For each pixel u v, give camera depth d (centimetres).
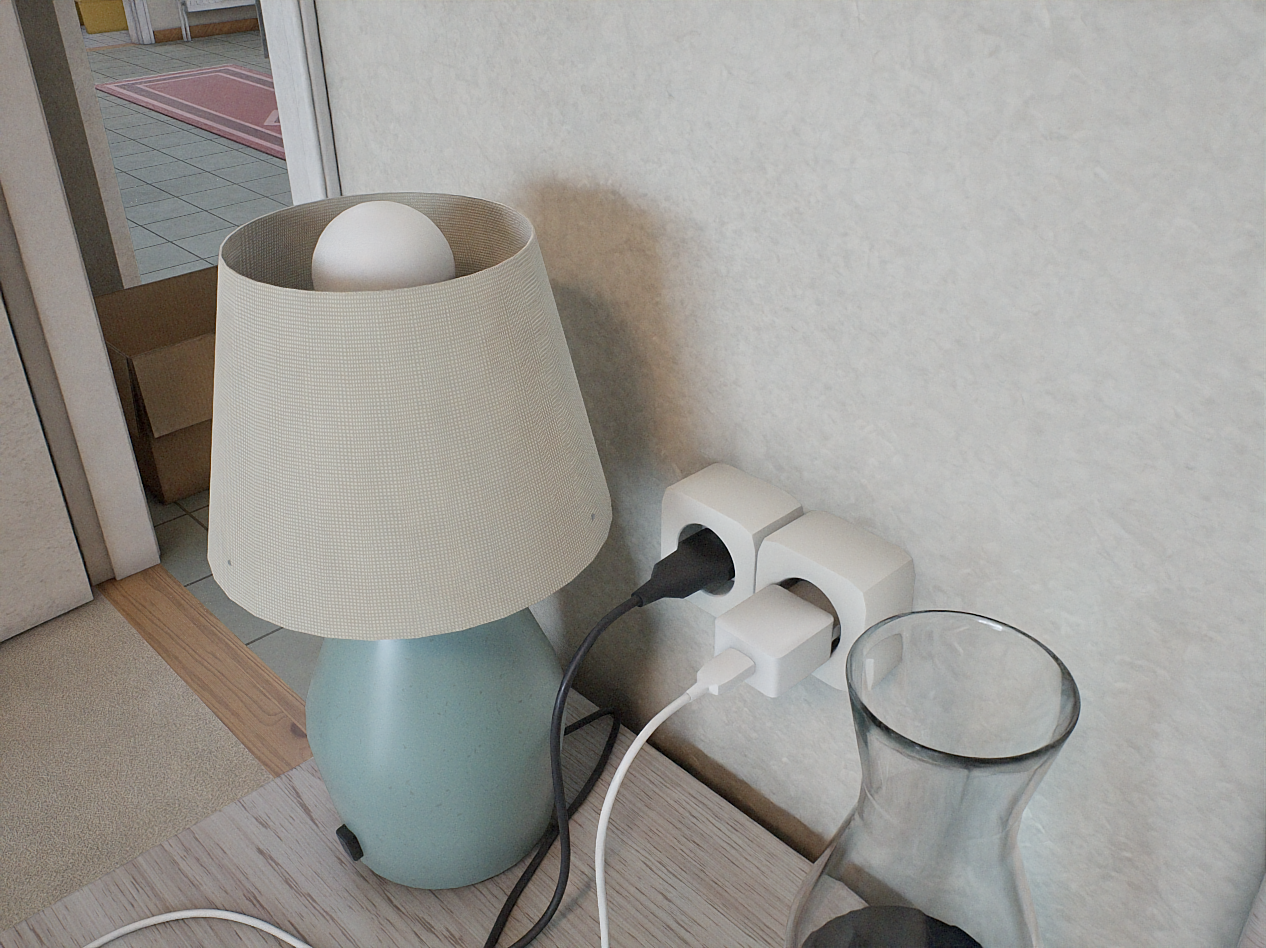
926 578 51.6
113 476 171.9
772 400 54.7
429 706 53.8
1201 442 40.0
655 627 68.8
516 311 45.7
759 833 63.5
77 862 130.9
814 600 52.7
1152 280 39.2
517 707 56.0
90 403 165.4
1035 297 42.6
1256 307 37.0
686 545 56.8
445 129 66.2
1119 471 42.7
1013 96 40.5
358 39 69.4
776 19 46.6
